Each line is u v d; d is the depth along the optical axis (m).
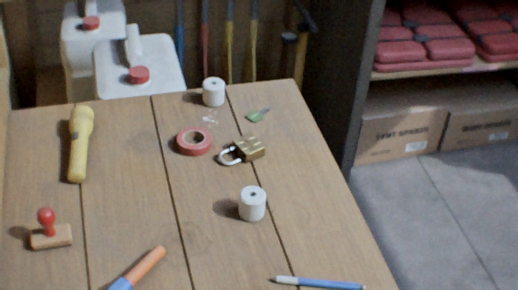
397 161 2.473
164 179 1.061
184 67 2.532
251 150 1.097
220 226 0.990
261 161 1.110
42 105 1.826
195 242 0.962
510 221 2.252
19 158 1.077
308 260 0.948
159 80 1.428
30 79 2.007
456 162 2.489
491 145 2.584
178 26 2.156
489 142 2.573
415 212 2.267
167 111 1.200
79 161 1.038
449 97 2.484
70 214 0.987
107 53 1.502
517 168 2.482
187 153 1.104
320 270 0.935
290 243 0.972
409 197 2.324
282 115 1.211
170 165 1.088
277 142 1.150
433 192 2.351
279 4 2.448
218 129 1.168
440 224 2.227
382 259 0.956
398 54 2.026
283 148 1.139
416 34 2.145
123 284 0.857
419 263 2.086
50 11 2.214
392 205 2.288
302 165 1.108
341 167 2.293
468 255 2.120
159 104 1.215
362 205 2.281
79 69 1.689
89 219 0.982
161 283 0.899
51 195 1.016
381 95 2.395
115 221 0.983
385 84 2.452
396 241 2.157
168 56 1.507
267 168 1.097
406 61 2.054
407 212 2.265
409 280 2.029
